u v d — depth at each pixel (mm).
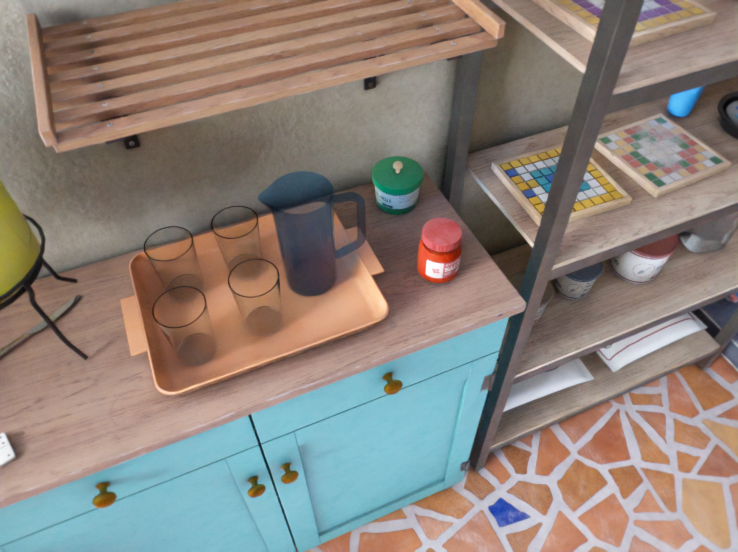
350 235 1073
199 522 1159
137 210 1056
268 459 1069
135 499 978
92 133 629
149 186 1031
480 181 1220
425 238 979
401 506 1575
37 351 959
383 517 1660
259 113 1016
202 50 740
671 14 890
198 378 917
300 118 1057
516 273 1430
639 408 1871
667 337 1792
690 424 1834
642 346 1769
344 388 996
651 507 1670
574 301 1493
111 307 1016
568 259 1076
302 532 1410
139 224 1079
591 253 1091
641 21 879
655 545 1606
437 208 1167
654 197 1181
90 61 735
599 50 751
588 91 793
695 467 1745
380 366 992
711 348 1847
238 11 807
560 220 965
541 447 1789
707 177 1219
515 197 1181
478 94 1187
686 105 1325
